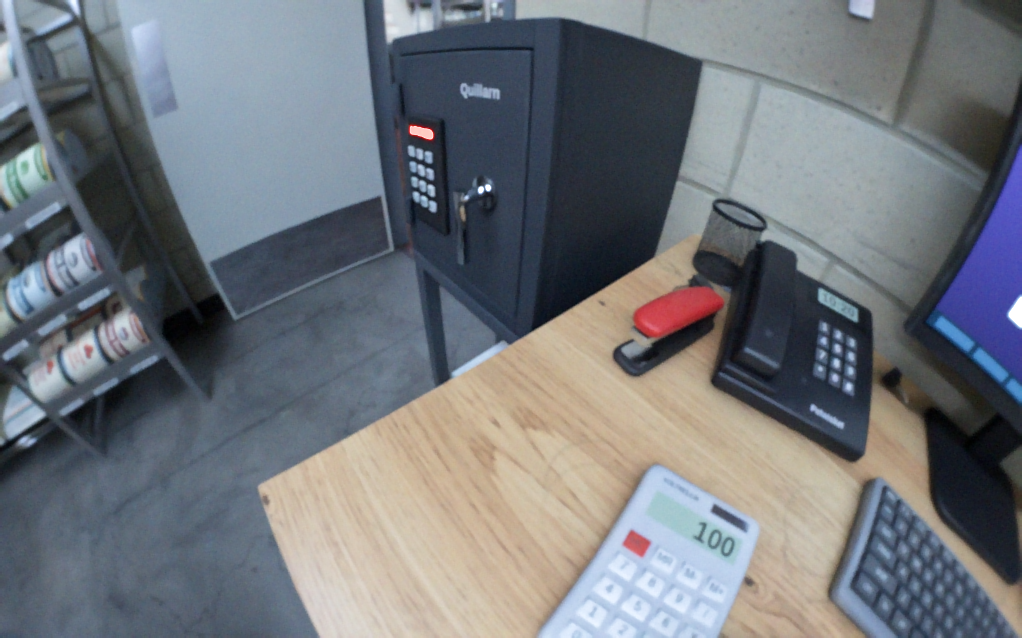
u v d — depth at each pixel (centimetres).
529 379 29.8
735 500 20.4
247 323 143.2
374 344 134.2
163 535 69.8
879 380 27.1
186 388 113.4
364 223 162.6
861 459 20.5
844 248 32.3
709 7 31.1
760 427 24.8
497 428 26.3
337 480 22.6
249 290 140.6
